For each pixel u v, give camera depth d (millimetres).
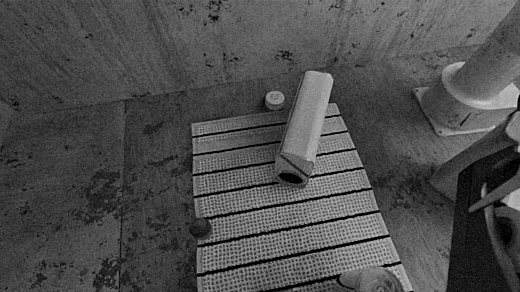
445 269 397
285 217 427
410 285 382
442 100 494
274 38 497
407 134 519
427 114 537
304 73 443
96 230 412
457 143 511
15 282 374
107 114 524
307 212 432
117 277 380
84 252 396
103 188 447
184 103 543
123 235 409
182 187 451
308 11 464
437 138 516
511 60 394
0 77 435
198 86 558
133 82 508
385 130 522
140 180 456
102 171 462
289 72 587
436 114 518
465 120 490
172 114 529
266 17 455
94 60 448
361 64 615
